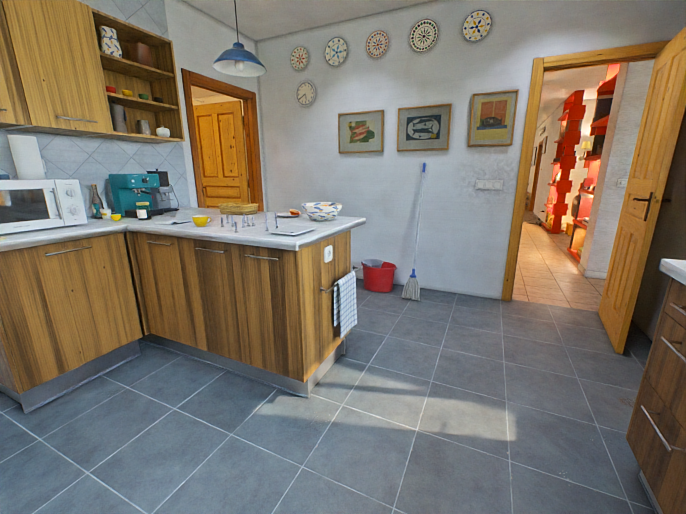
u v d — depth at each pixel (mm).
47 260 1575
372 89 3087
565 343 2252
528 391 1759
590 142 6454
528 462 1328
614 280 2395
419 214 3026
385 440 1440
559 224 6221
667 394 1032
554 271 3894
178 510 1143
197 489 1219
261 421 1553
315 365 1704
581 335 2362
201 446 1412
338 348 2071
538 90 2525
